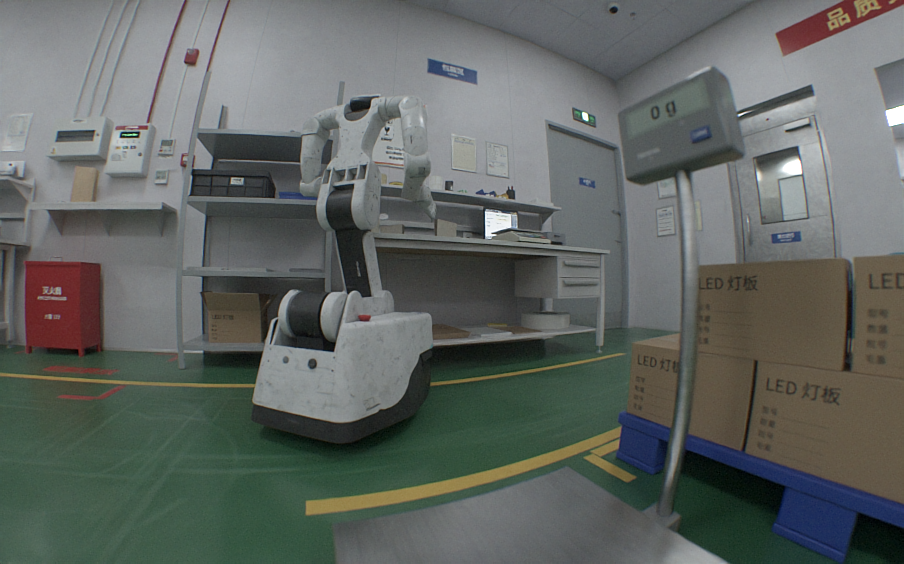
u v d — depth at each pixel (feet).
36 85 4.290
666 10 7.161
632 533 1.268
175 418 2.863
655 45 8.839
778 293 1.430
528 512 1.575
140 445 2.162
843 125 4.456
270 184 5.909
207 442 2.513
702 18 7.041
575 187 10.356
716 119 1.203
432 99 8.317
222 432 2.773
